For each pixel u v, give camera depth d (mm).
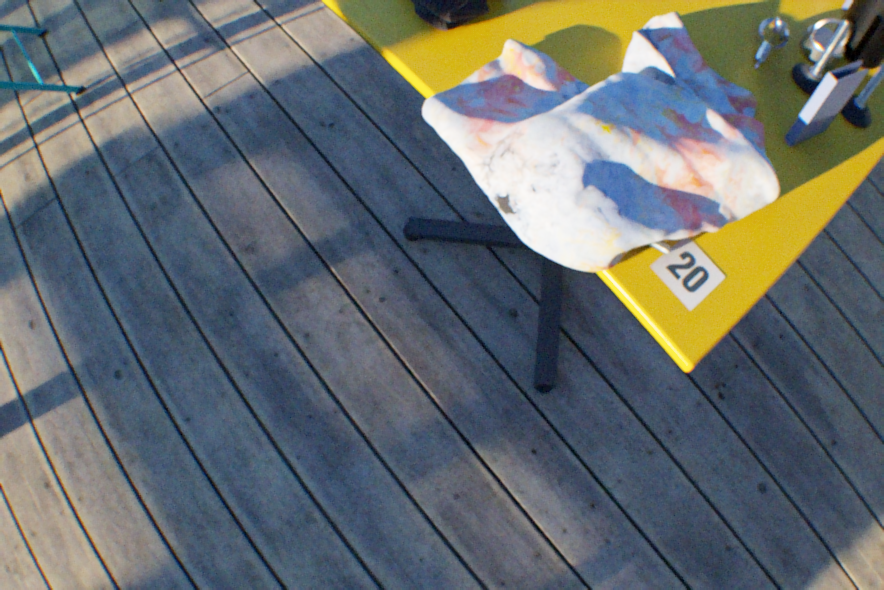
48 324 1266
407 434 1203
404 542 1123
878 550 1100
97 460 1156
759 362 1272
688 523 1139
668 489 1167
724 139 517
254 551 1107
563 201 489
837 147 586
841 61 643
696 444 1202
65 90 1480
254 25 1616
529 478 1175
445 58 605
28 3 1745
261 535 1118
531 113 563
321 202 1395
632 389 1246
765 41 608
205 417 1202
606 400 1236
